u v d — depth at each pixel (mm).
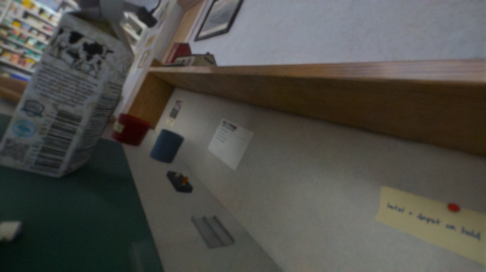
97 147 381
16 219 158
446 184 188
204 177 474
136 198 269
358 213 230
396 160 222
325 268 233
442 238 178
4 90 372
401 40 289
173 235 233
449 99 125
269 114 393
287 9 521
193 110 654
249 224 333
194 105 662
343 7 388
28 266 130
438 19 265
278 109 376
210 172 464
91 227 185
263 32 565
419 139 208
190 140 593
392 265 195
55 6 3373
